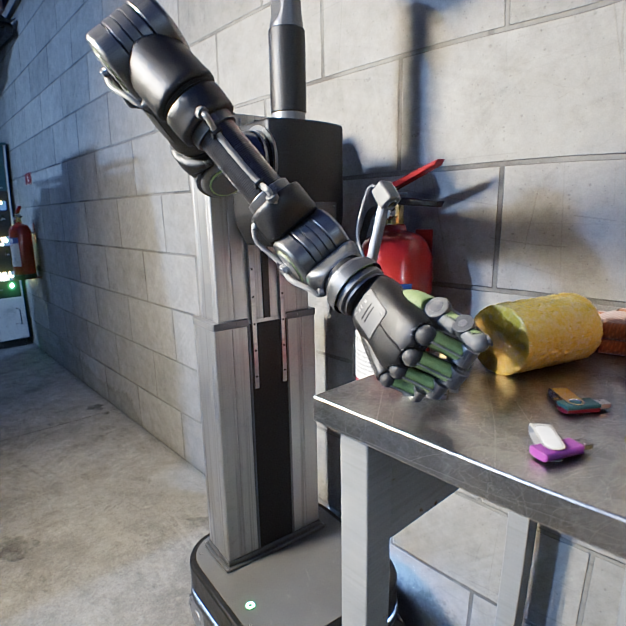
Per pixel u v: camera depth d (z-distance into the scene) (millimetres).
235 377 1013
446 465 385
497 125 826
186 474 1950
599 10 676
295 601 996
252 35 1265
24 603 1275
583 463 356
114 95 1980
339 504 1326
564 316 539
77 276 2765
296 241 495
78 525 1630
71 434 2324
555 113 752
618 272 726
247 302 1003
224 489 1048
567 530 318
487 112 835
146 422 2333
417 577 1151
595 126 712
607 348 609
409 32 919
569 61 720
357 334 936
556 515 322
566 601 871
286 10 794
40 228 3224
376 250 488
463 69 853
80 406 2665
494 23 795
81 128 2332
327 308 1226
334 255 492
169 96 483
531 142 789
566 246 777
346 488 513
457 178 899
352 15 1012
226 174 511
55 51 2481
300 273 503
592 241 746
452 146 896
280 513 1153
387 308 433
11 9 2938
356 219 1102
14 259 3271
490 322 554
